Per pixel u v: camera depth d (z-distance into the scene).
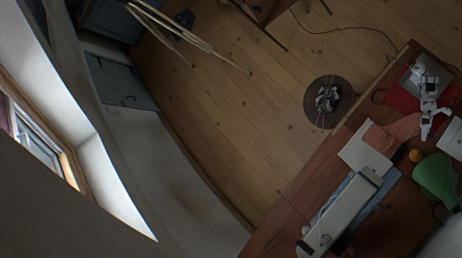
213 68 1.838
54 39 0.520
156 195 1.172
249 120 1.807
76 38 1.136
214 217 1.494
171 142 1.671
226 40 1.856
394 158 1.037
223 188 1.765
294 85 1.828
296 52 1.847
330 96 1.334
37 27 0.352
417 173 0.740
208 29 1.865
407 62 1.077
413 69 0.988
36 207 0.145
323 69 1.837
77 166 0.617
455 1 1.881
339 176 1.041
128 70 1.702
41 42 0.367
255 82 1.829
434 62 1.065
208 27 1.867
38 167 0.189
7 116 0.244
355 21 1.865
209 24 1.869
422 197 1.036
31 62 0.340
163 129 1.685
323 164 1.044
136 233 0.555
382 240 1.022
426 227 1.027
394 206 1.033
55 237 0.159
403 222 1.028
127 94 1.503
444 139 1.051
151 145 1.429
